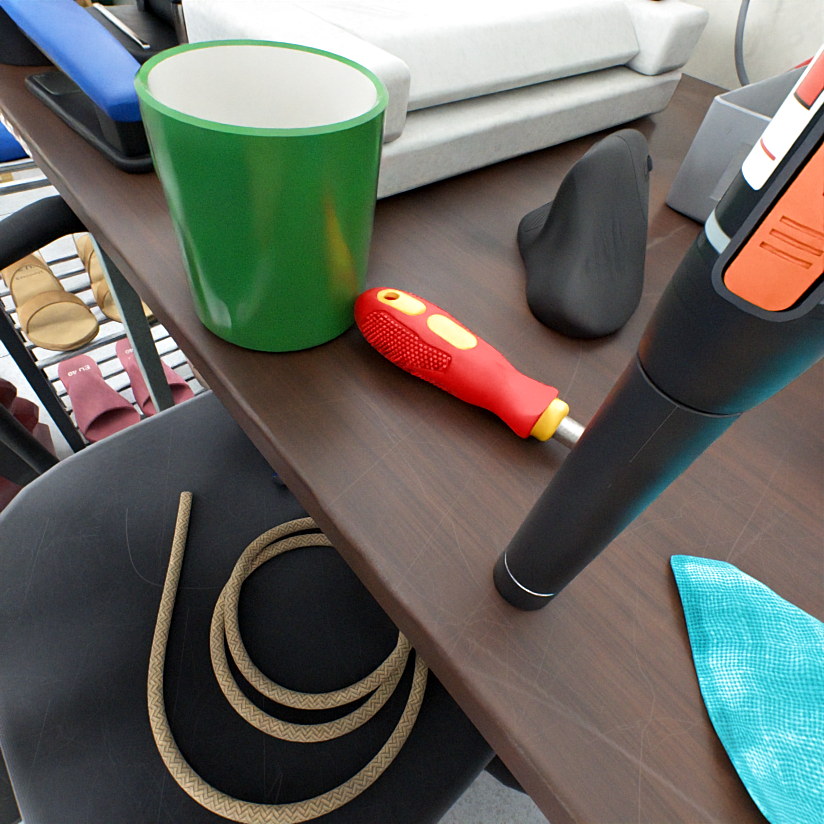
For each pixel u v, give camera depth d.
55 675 0.403
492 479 0.189
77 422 0.896
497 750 0.148
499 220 0.308
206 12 0.281
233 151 0.149
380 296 0.211
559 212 0.251
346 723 0.391
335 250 0.187
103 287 0.752
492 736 0.146
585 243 0.240
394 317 0.204
